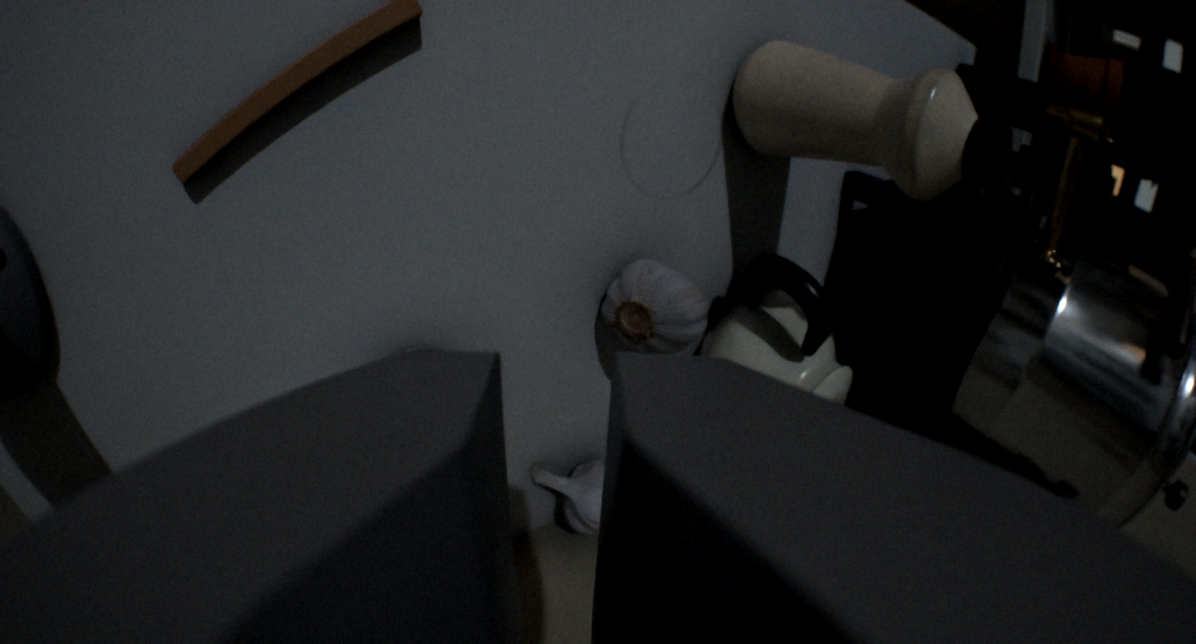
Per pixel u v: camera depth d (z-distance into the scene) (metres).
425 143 0.176
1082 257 0.237
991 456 0.382
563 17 0.180
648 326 0.234
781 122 0.222
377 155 0.168
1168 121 0.236
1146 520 0.239
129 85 0.094
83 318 0.111
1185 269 0.141
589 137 0.216
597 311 0.271
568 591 0.296
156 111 0.106
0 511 0.162
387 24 0.137
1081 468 0.202
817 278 0.397
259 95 0.123
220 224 0.141
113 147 0.099
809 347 0.261
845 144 0.201
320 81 0.141
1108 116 0.252
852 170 0.354
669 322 0.229
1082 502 0.205
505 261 0.224
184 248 0.134
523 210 0.216
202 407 0.162
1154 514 0.240
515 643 0.056
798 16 0.247
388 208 0.180
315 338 0.185
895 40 0.312
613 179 0.235
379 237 0.184
